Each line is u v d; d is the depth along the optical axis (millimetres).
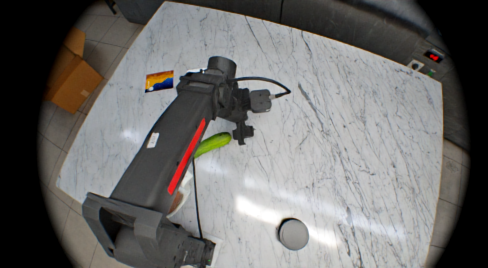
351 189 601
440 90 704
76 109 1627
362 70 725
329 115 672
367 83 708
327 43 762
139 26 1910
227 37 773
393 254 541
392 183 603
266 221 578
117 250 196
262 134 655
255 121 668
